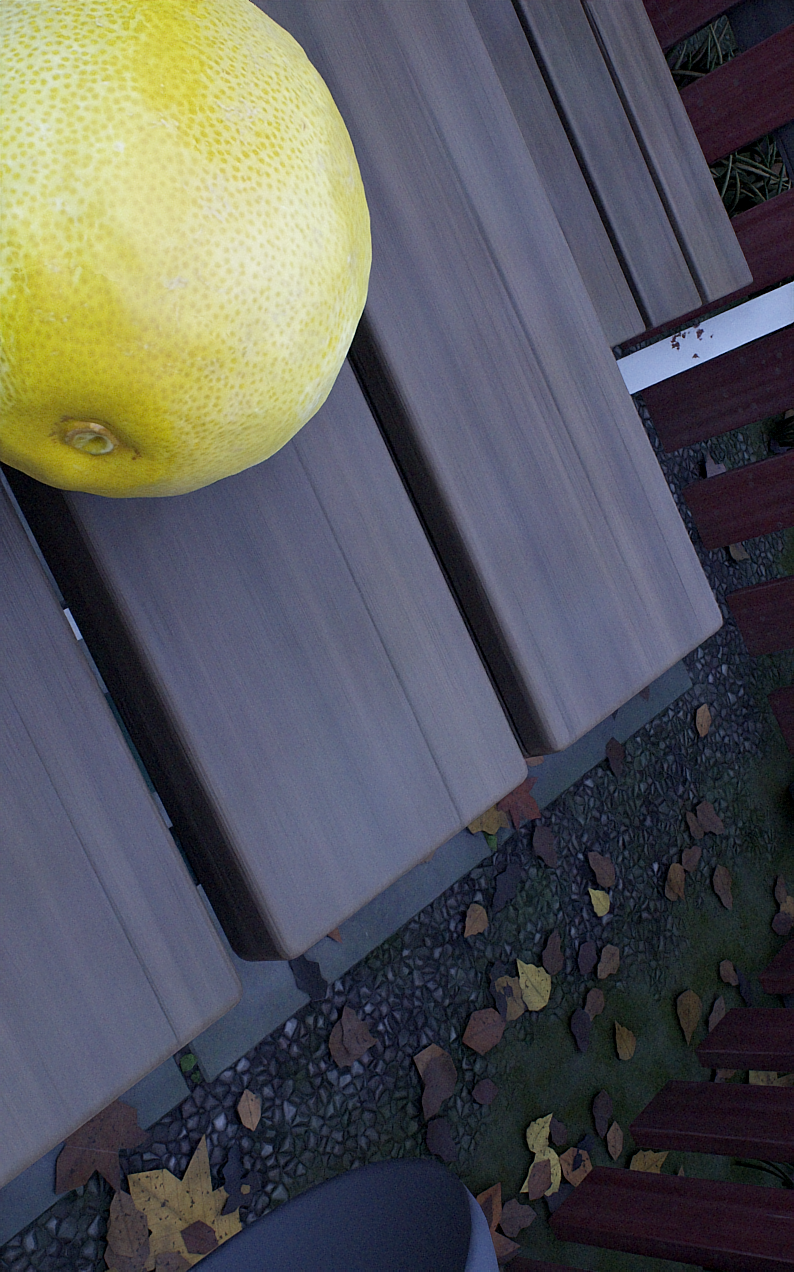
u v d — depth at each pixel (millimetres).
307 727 214
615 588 268
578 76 753
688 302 780
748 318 839
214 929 197
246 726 207
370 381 245
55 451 157
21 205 140
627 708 1392
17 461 160
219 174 145
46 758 185
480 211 263
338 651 221
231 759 204
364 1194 90
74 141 141
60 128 141
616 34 783
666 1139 1166
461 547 247
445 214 257
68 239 140
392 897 1152
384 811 221
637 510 277
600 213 752
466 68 269
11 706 183
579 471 268
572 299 276
